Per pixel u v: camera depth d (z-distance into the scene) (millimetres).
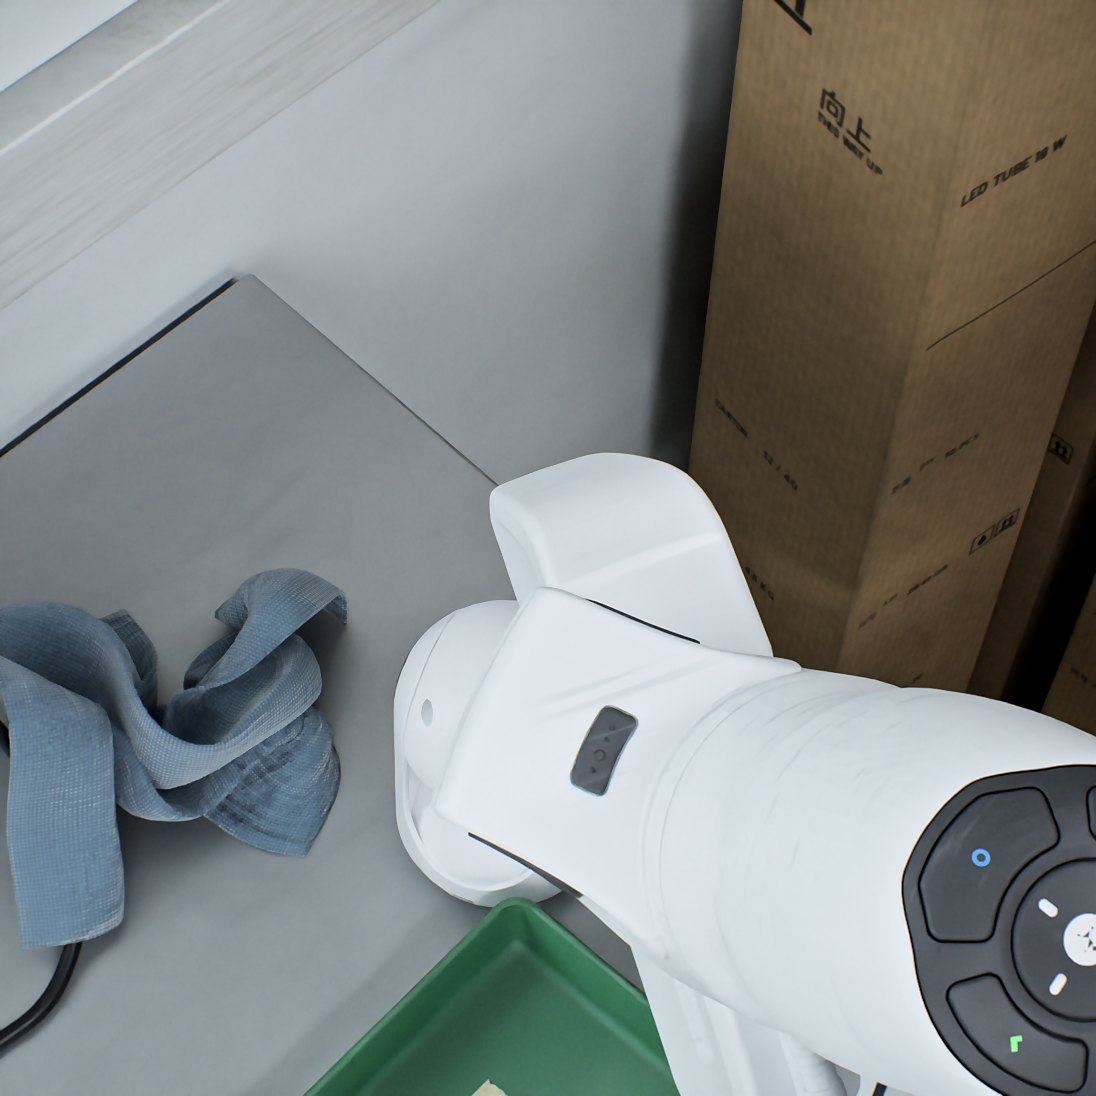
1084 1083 479
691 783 587
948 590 1527
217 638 989
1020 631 1705
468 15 1109
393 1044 883
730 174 1289
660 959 610
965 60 1059
